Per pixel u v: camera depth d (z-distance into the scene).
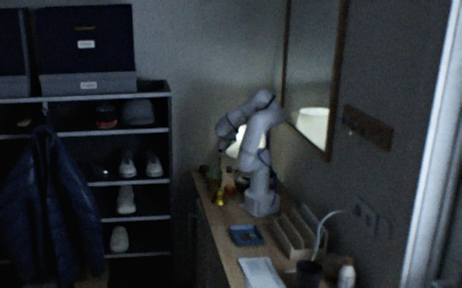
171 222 2.372
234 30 2.358
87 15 2.026
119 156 2.543
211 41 2.372
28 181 2.046
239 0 2.309
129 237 2.579
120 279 2.688
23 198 2.083
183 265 2.831
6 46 2.057
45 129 2.011
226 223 1.974
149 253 2.427
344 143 1.656
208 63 2.410
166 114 2.282
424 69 1.157
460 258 1.197
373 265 1.489
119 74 2.111
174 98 2.466
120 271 2.763
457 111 1.130
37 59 2.363
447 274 1.251
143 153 2.543
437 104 1.127
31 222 2.333
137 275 2.720
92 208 2.075
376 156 1.439
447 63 1.093
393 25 1.313
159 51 2.377
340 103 1.673
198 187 2.327
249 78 2.448
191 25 2.340
